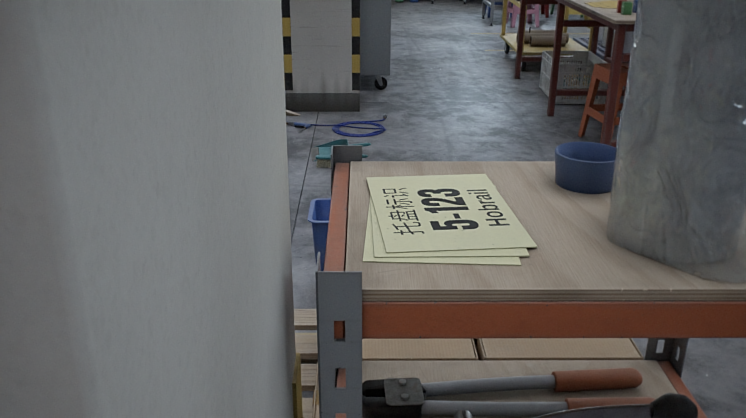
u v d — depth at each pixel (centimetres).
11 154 16.6
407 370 105.9
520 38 586.8
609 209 81.1
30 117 16.3
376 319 65.1
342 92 498.1
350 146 95.8
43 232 17.4
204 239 32.6
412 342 169.8
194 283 30.7
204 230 32.6
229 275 38.8
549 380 100.4
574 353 165.9
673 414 76.7
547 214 79.8
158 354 25.3
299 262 291.0
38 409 19.4
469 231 74.7
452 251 70.6
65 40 17.4
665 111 64.9
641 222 69.5
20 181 16.9
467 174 90.5
